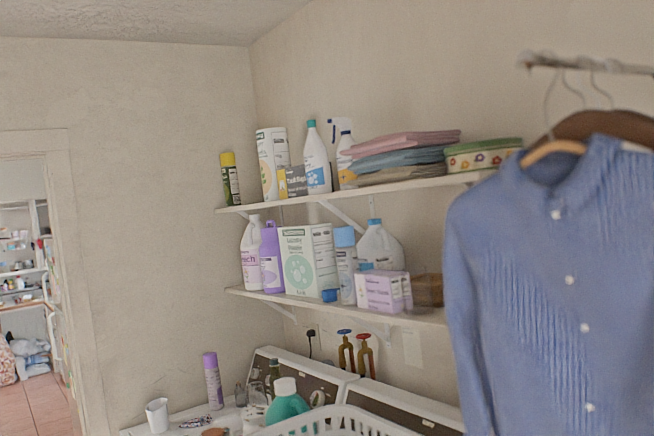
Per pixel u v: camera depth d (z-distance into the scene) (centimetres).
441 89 154.0
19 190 483.3
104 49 213.5
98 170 210.5
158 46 225.9
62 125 203.7
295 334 245.3
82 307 203.4
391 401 159.3
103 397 205.9
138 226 218.3
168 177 226.1
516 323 83.2
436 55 154.0
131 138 218.2
